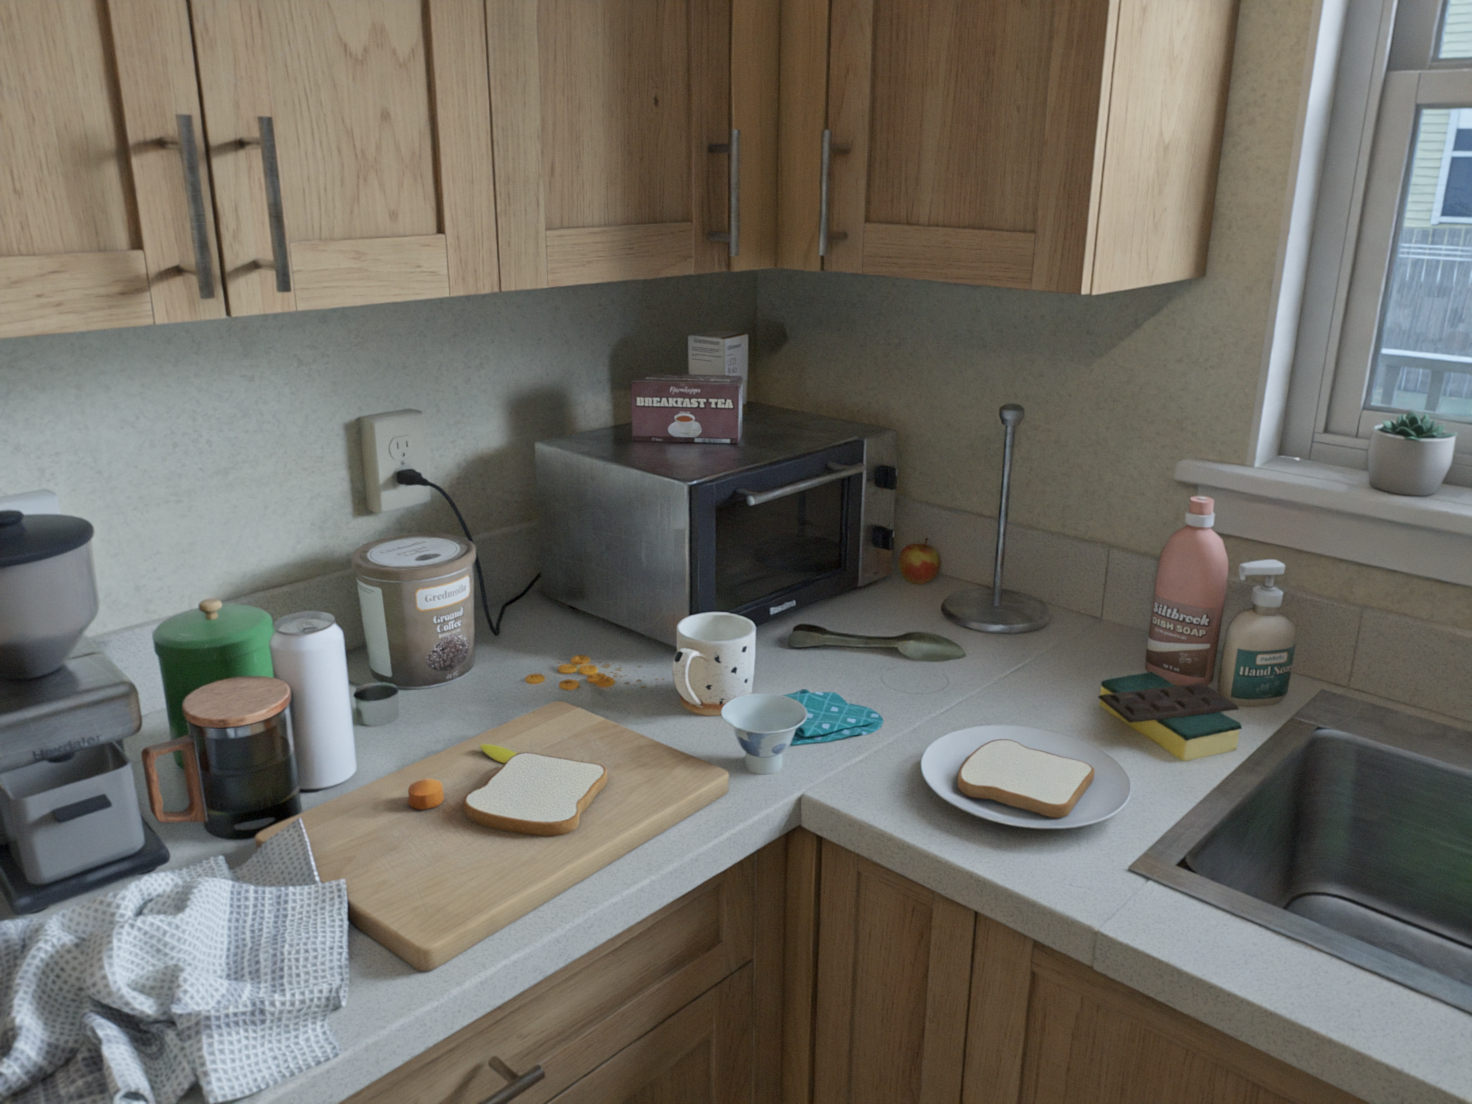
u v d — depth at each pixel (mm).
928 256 1319
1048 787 1129
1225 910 986
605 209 1265
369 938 941
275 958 895
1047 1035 1073
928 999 1155
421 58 1072
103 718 966
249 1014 803
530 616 1590
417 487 1482
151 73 905
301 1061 810
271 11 967
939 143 1286
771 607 1516
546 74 1173
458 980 894
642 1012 1111
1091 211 1184
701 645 1288
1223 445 1454
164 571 1305
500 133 1141
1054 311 1565
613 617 1521
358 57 1029
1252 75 1337
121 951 826
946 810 1132
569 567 1561
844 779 1186
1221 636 1490
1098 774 1176
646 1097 1156
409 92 1071
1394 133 1330
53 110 869
